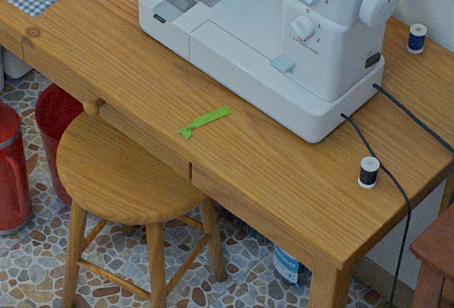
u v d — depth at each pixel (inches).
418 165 77.69
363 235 74.15
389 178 76.97
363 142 78.79
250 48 79.83
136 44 83.86
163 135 78.98
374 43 76.42
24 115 119.51
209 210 99.84
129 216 89.74
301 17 73.19
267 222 78.60
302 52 75.40
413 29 82.95
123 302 106.27
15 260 108.79
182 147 78.26
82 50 83.38
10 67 119.83
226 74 80.25
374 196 76.05
